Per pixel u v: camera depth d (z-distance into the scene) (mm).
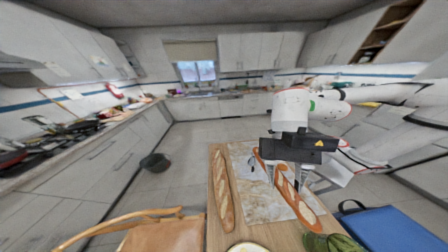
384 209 356
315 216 189
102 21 1486
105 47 1425
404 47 1058
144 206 1043
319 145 154
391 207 361
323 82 2168
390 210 353
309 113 235
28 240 569
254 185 445
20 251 543
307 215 192
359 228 320
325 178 581
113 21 1504
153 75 2262
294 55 2011
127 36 1776
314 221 184
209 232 325
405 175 1039
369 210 357
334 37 1614
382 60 1204
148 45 1890
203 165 1458
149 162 1415
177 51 1986
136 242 570
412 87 312
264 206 375
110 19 1448
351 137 1346
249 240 305
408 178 1025
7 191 518
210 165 555
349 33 1440
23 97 920
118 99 1826
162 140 2062
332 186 568
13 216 540
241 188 436
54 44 949
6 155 656
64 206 710
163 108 2263
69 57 1037
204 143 1902
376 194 1025
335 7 1495
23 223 563
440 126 278
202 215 679
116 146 1124
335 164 639
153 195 1133
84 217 796
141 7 1232
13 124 855
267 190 424
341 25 1510
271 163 238
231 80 2523
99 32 1684
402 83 328
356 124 1244
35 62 738
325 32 1722
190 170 1396
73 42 1088
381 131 1088
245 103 2467
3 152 761
